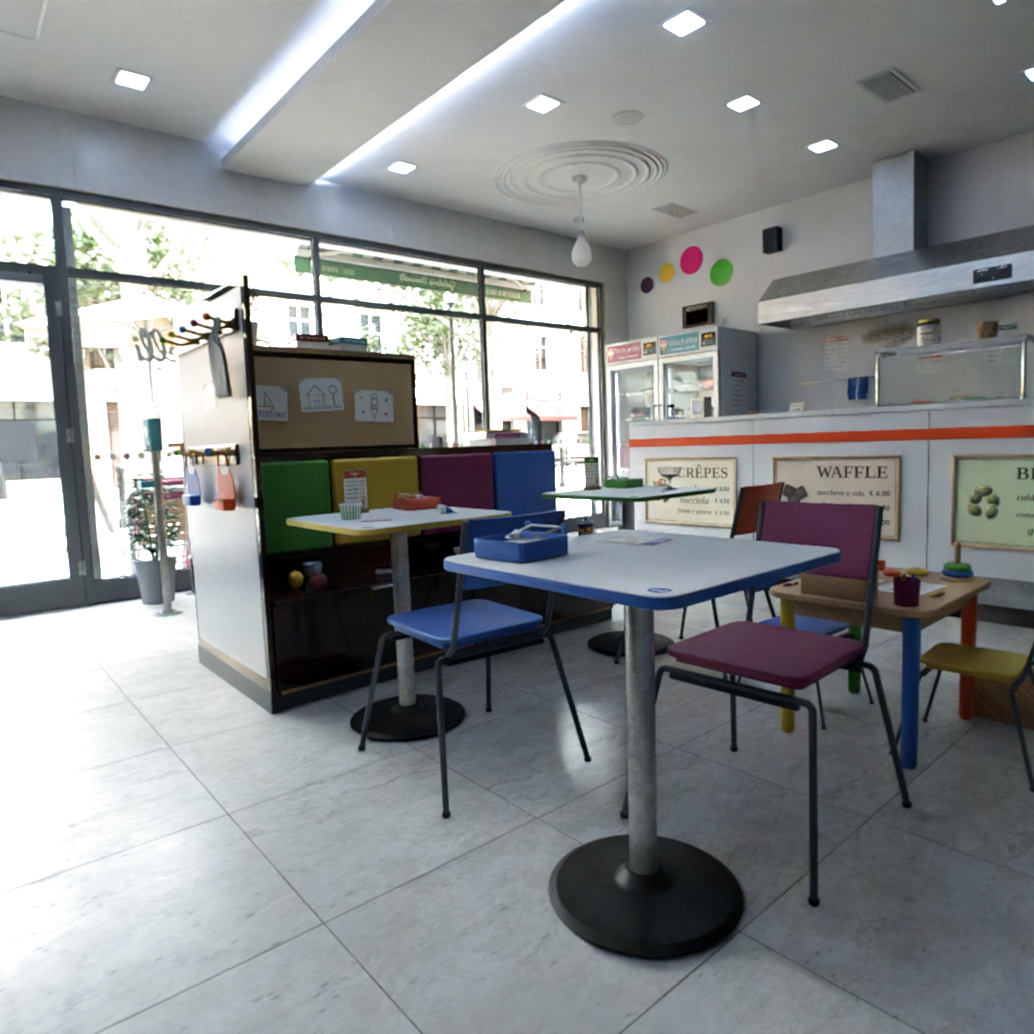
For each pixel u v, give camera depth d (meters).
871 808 1.804
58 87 4.156
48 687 3.006
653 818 1.465
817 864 1.447
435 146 5.035
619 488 3.453
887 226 5.530
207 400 2.872
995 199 5.240
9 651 3.602
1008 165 5.155
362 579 2.973
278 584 2.925
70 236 4.662
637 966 1.290
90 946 1.384
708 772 2.041
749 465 4.408
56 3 3.377
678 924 1.361
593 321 7.953
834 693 2.624
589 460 3.393
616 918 1.385
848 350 6.190
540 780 2.032
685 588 1.087
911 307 5.688
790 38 3.786
